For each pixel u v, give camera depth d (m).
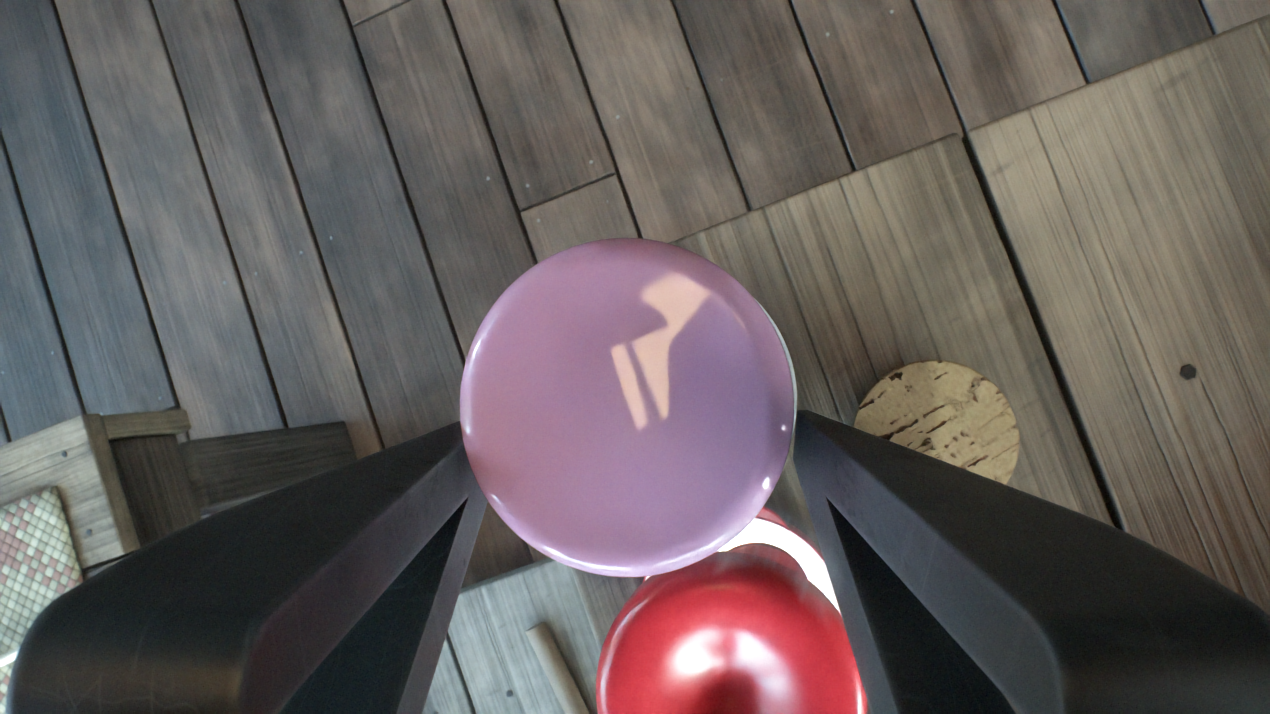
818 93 1.046
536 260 1.120
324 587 0.083
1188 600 0.073
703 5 1.072
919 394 0.272
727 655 0.230
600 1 1.095
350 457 1.118
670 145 1.076
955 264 0.308
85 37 1.221
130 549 0.729
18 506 0.734
